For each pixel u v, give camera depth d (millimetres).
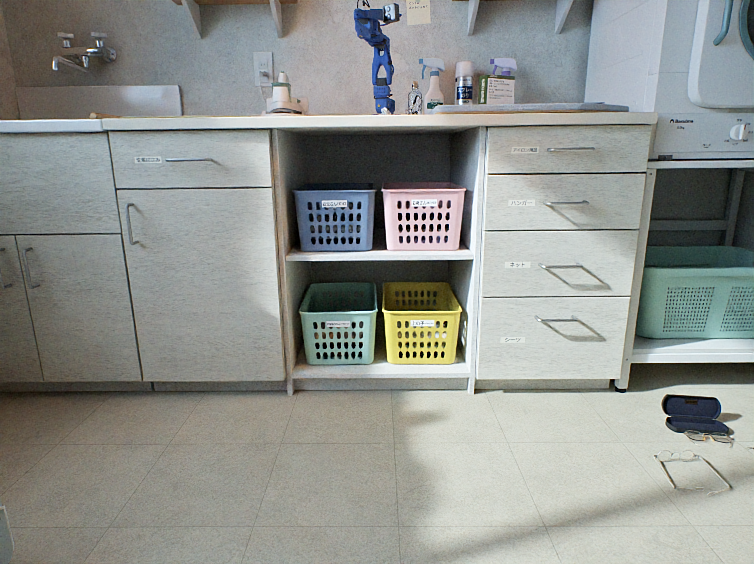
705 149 1394
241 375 1539
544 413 1454
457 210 1473
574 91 1859
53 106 1873
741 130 1359
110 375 1545
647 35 1400
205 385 1612
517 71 1843
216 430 1384
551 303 1469
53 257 1450
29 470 1217
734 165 1389
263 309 1483
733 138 1379
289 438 1341
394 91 1865
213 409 1498
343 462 1234
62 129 1337
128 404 1534
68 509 1081
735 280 1541
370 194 1467
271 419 1438
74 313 1494
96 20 1812
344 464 1226
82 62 1849
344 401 1538
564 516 1043
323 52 1833
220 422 1425
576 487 1132
